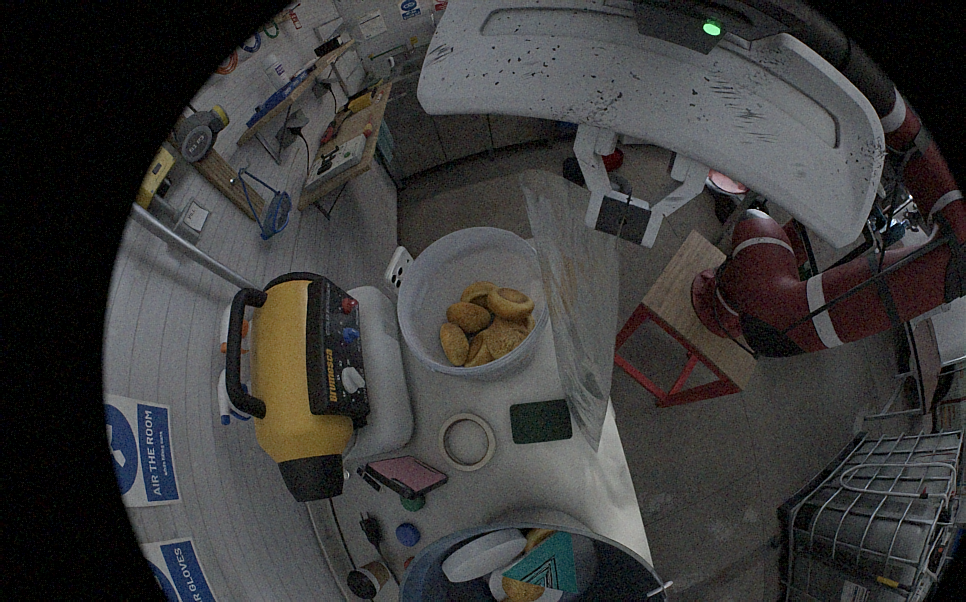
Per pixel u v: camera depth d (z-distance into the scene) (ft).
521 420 1.592
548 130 4.937
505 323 1.496
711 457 4.418
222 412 0.770
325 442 0.874
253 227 1.215
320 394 0.829
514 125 4.588
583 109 0.244
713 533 4.148
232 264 1.031
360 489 1.593
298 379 0.809
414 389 1.723
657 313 2.412
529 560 1.325
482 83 0.234
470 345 1.650
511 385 1.731
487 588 1.443
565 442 1.674
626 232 0.372
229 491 0.762
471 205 5.285
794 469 4.317
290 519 1.201
